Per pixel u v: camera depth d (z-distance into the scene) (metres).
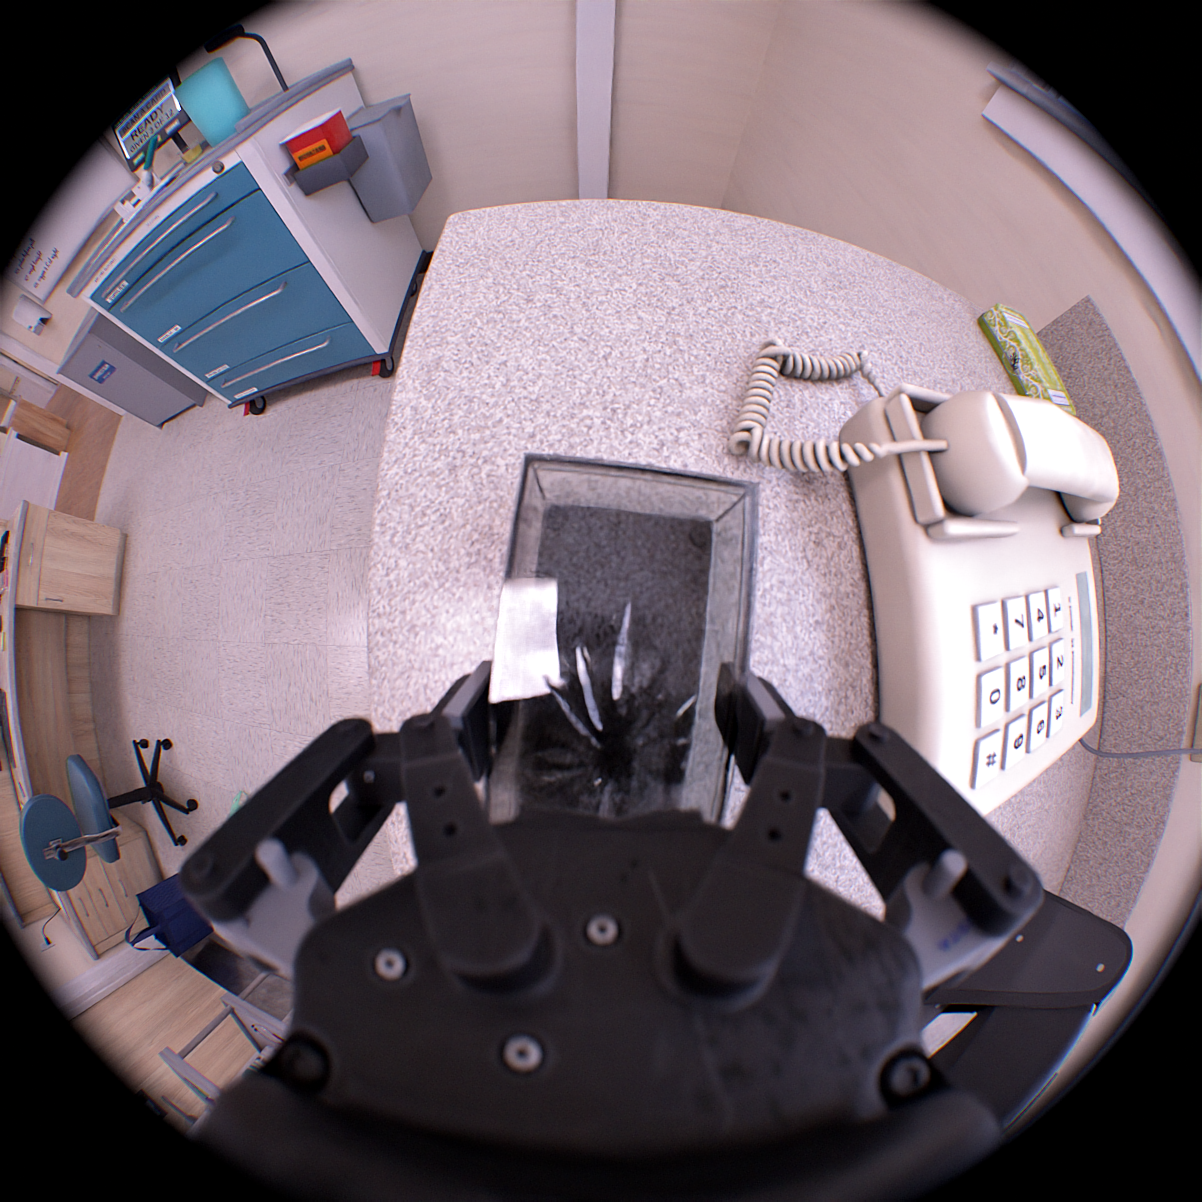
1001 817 0.134
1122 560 0.127
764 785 0.055
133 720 0.946
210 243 0.329
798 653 0.142
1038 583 0.107
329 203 0.466
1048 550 0.109
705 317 0.157
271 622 1.025
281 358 0.835
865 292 0.165
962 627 0.104
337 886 0.053
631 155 0.725
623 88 0.459
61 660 0.702
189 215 0.212
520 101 0.489
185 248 0.293
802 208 0.521
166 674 0.984
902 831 0.050
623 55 0.336
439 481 0.146
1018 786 0.098
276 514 1.061
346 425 1.096
